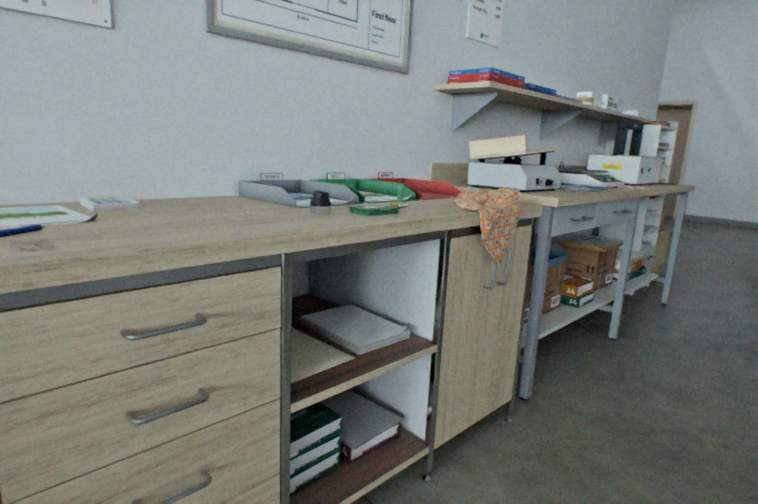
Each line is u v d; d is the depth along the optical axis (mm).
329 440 1348
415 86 2133
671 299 3719
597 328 3010
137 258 769
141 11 1311
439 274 1409
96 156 1298
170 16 1366
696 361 2581
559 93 3097
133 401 821
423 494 1489
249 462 1022
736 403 2148
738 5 7941
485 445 1753
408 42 2029
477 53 2408
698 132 8540
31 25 1150
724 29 8109
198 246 838
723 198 8389
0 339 671
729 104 8178
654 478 1615
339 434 1378
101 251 749
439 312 1426
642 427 1919
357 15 1822
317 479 1345
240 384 970
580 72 3254
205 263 853
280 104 1668
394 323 1531
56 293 710
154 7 1332
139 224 994
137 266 771
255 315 965
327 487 1316
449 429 1588
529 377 2049
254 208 1313
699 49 8390
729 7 8028
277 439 1066
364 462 1427
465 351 1570
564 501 1487
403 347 1415
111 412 798
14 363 688
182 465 910
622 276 2741
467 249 1468
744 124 8064
